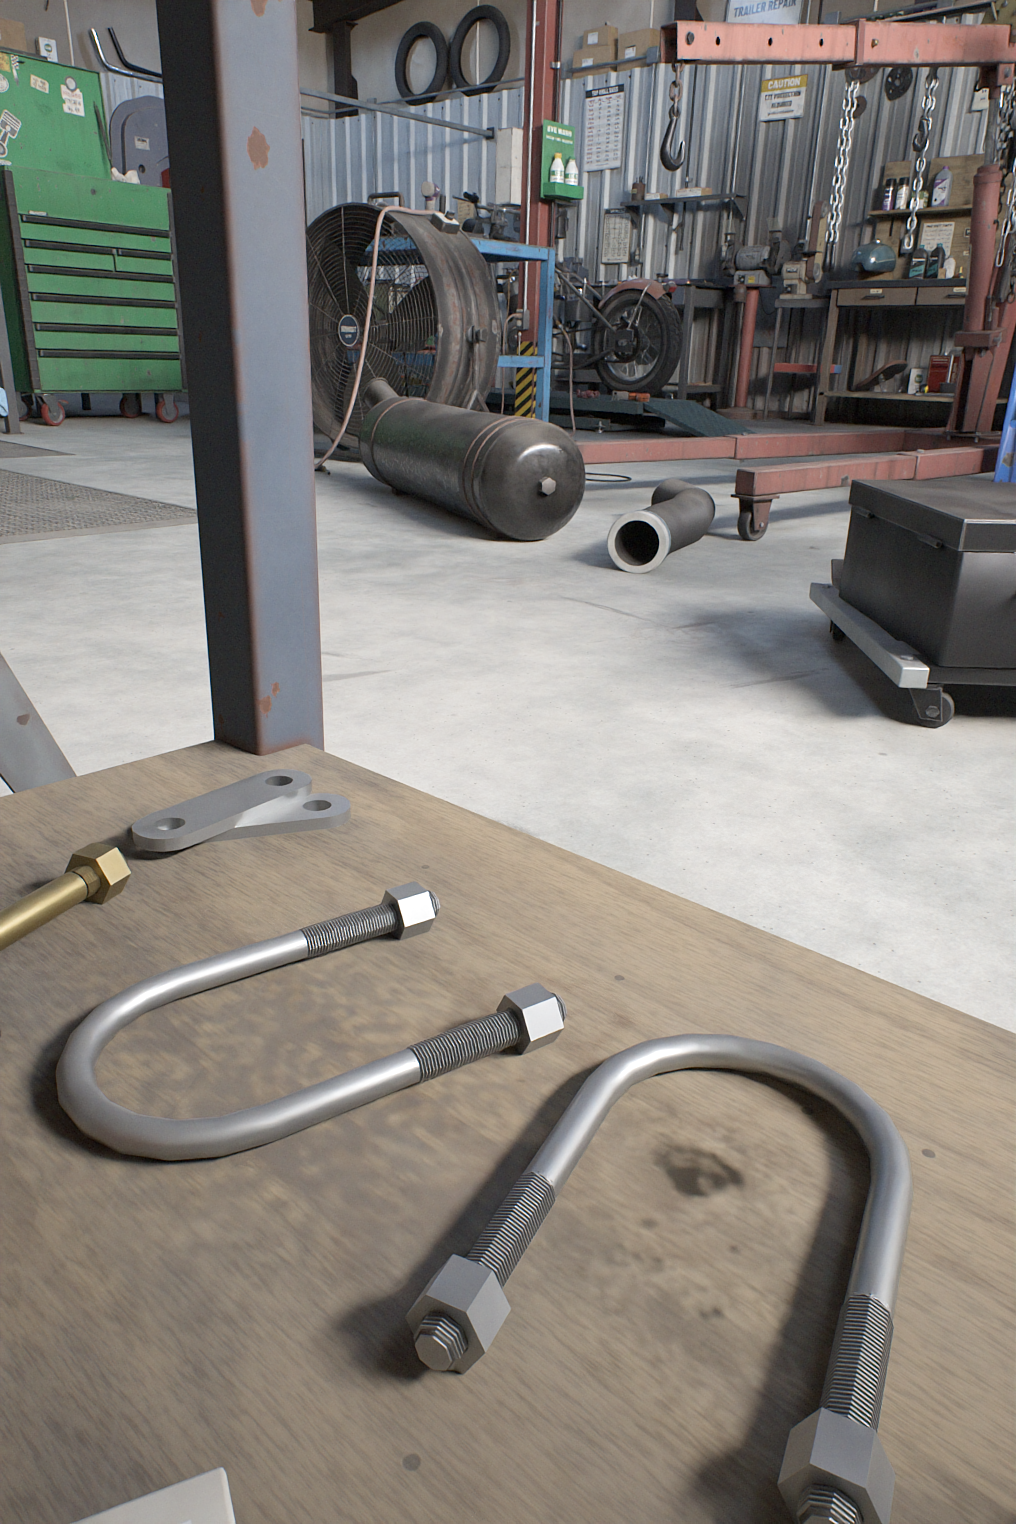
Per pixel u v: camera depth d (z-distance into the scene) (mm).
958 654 1401
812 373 7499
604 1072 349
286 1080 360
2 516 2840
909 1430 251
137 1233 298
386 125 10179
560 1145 315
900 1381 262
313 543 625
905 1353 270
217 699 652
